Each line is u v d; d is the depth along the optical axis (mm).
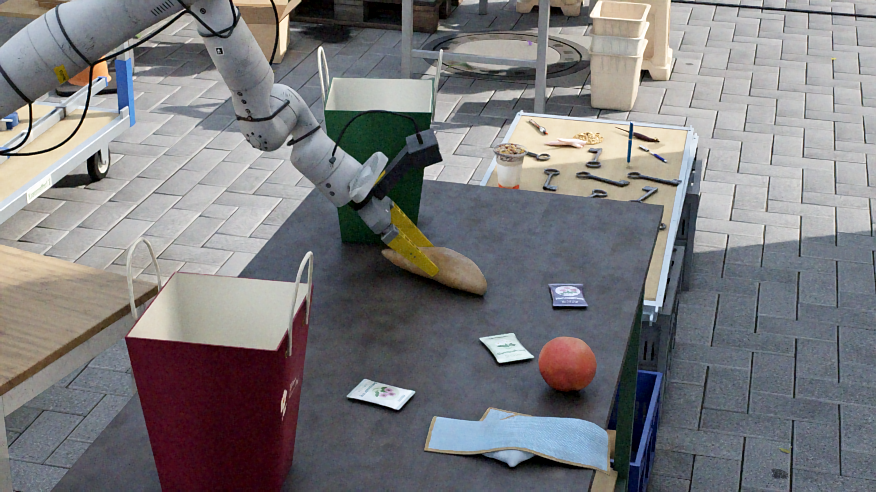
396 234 2252
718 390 3652
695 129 5445
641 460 2950
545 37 5372
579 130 4408
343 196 2242
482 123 5462
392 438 1909
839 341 3914
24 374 1992
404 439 1908
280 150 5153
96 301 2186
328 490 1796
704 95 5820
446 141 5273
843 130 5467
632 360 2747
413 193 2433
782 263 4361
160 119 5428
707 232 4562
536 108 5489
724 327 3971
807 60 6290
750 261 4368
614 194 3943
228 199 4734
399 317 2228
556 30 6646
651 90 5866
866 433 3478
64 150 4537
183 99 5645
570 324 2218
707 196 4836
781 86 5948
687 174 4137
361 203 2264
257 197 4754
